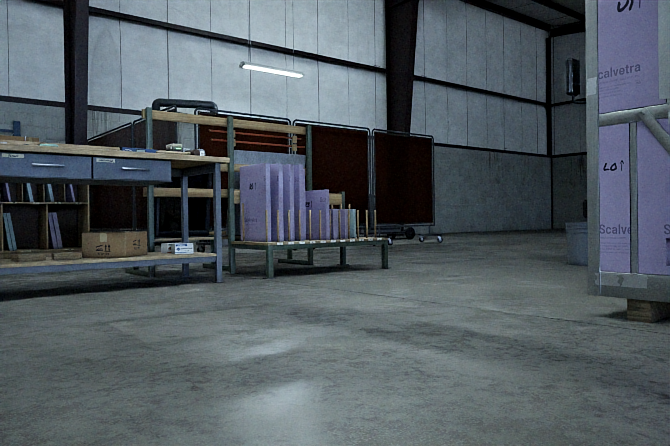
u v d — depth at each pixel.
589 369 1.586
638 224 2.270
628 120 2.293
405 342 1.966
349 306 2.798
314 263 5.597
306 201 4.811
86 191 7.562
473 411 1.256
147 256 3.742
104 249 3.689
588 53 2.415
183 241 4.389
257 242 4.300
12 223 7.392
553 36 19.309
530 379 1.497
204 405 1.323
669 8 2.169
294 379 1.528
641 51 2.250
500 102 17.968
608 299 2.909
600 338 1.986
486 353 1.790
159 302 3.031
